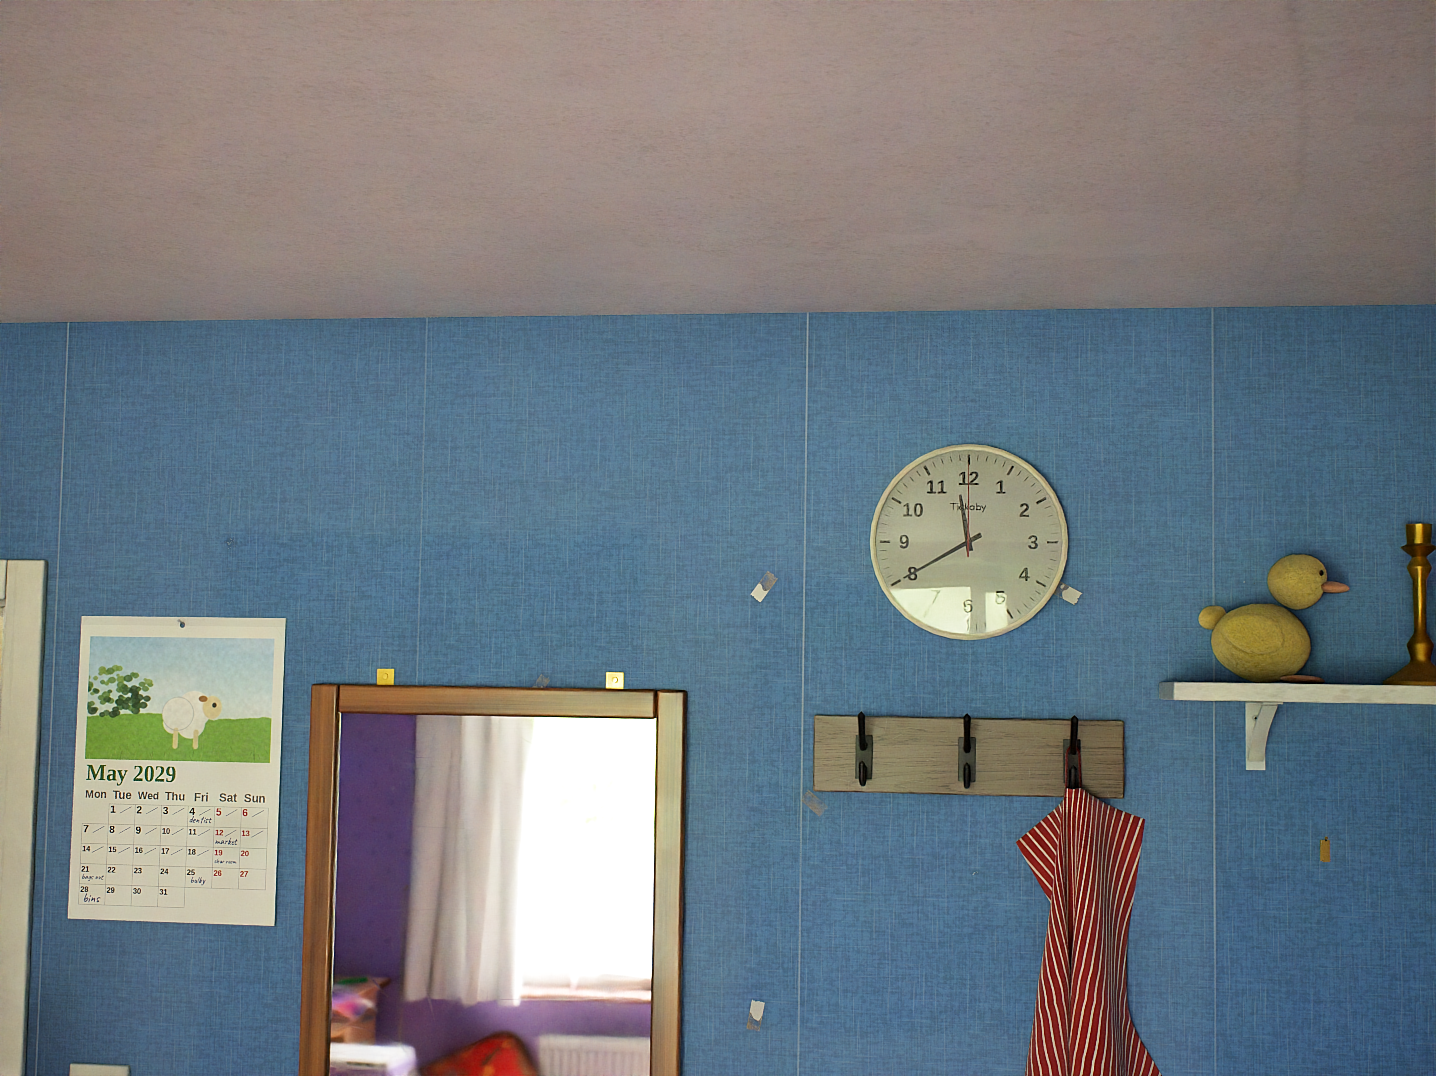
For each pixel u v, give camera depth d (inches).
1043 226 76.71
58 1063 97.73
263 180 71.55
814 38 54.88
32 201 75.30
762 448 94.91
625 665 95.05
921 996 91.62
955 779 91.53
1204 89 58.95
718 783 93.89
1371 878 89.02
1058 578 91.10
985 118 62.31
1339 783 89.57
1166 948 90.13
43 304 96.27
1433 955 88.34
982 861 91.71
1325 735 89.84
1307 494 90.85
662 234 79.13
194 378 99.65
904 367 94.19
